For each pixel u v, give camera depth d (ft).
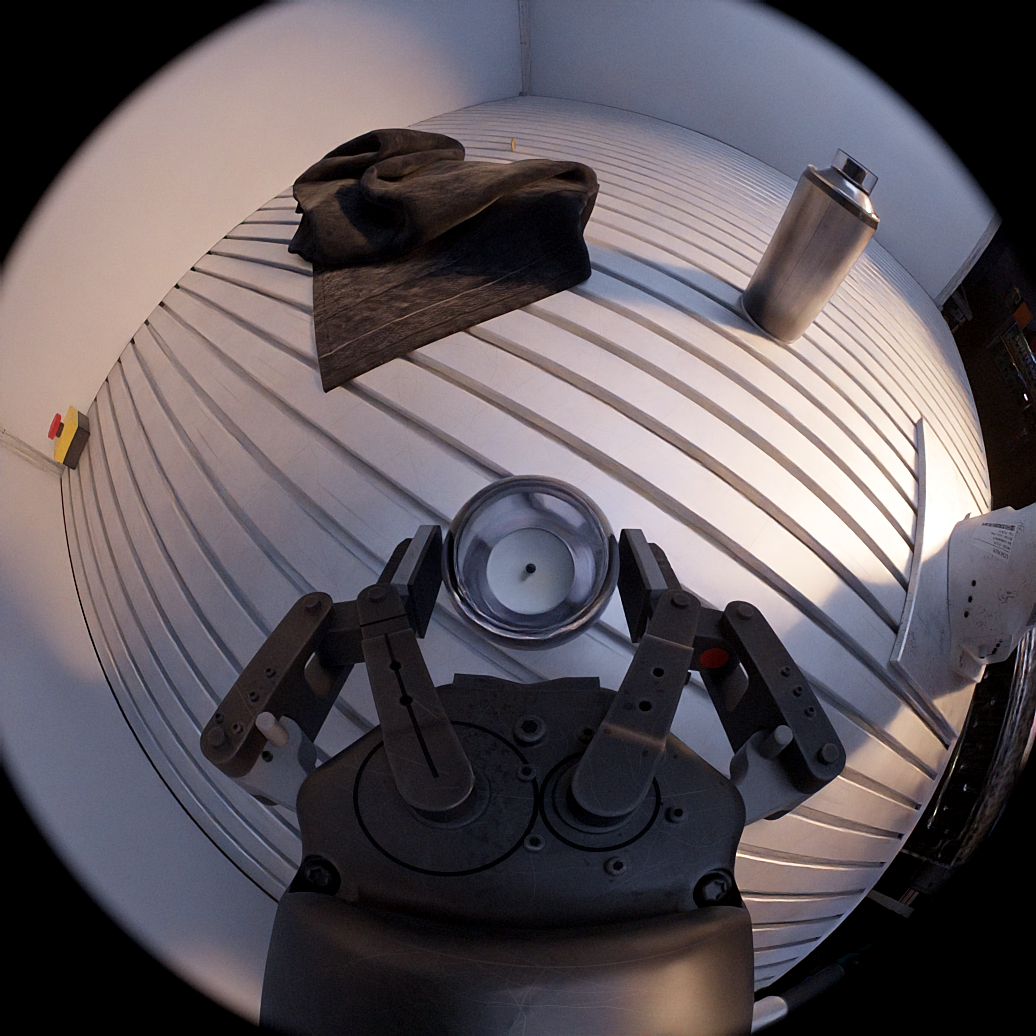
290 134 0.919
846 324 0.808
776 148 1.156
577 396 0.720
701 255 0.864
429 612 0.391
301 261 0.930
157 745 0.518
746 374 0.733
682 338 0.761
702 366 0.738
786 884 0.367
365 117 1.172
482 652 0.636
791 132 0.901
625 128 1.335
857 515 0.630
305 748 0.201
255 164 0.928
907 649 0.487
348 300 0.819
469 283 0.807
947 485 0.592
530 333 0.769
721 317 0.784
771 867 0.404
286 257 0.954
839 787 0.447
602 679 0.579
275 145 0.915
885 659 0.526
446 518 0.665
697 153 1.237
